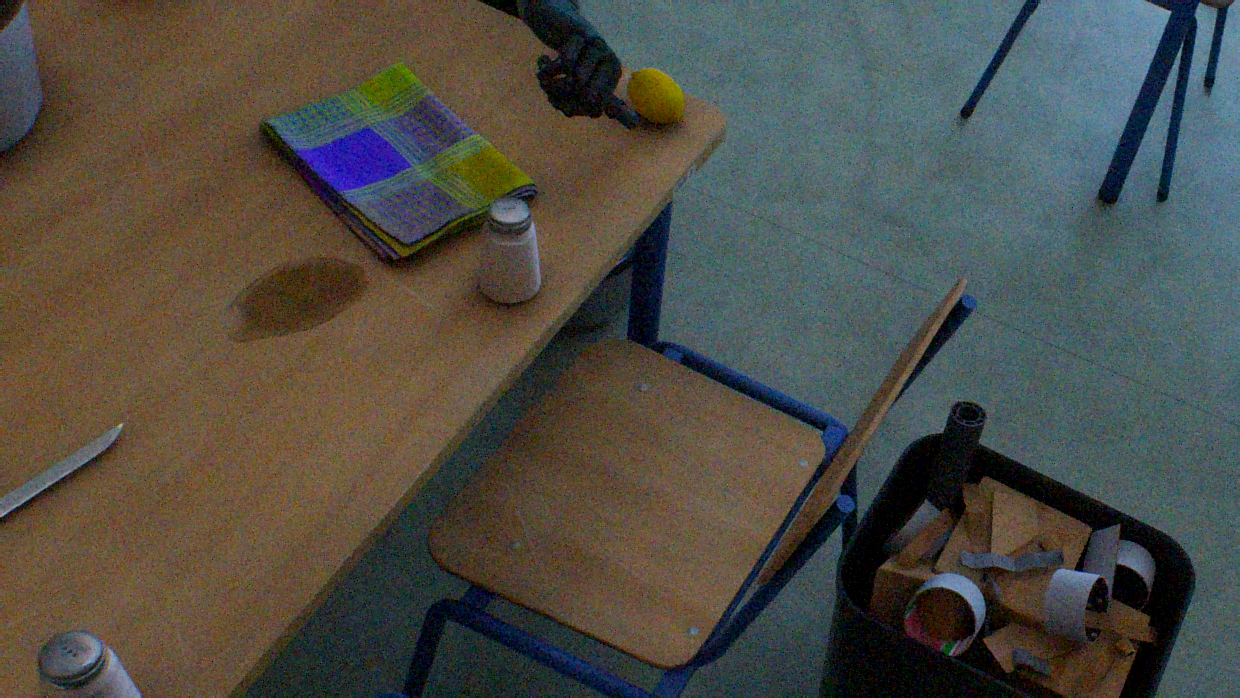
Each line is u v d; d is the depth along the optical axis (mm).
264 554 1196
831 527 1316
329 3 1638
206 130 1472
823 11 3093
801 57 2974
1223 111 3235
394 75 1562
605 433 1713
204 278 1356
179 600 1152
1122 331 2698
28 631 1107
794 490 1730
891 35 3100
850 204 2729
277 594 1176
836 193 2739
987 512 1765
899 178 2812
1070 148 3009
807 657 2094
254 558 1191
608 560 1605
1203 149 3125
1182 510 2456
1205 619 2321
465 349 1380
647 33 2897
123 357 1280
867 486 2318
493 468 1643
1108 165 3005
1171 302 2784
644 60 2842
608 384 1760
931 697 1675
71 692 1006
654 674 2016
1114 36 3315
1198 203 3001
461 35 1661
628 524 1641
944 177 2848
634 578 1599
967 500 1766
